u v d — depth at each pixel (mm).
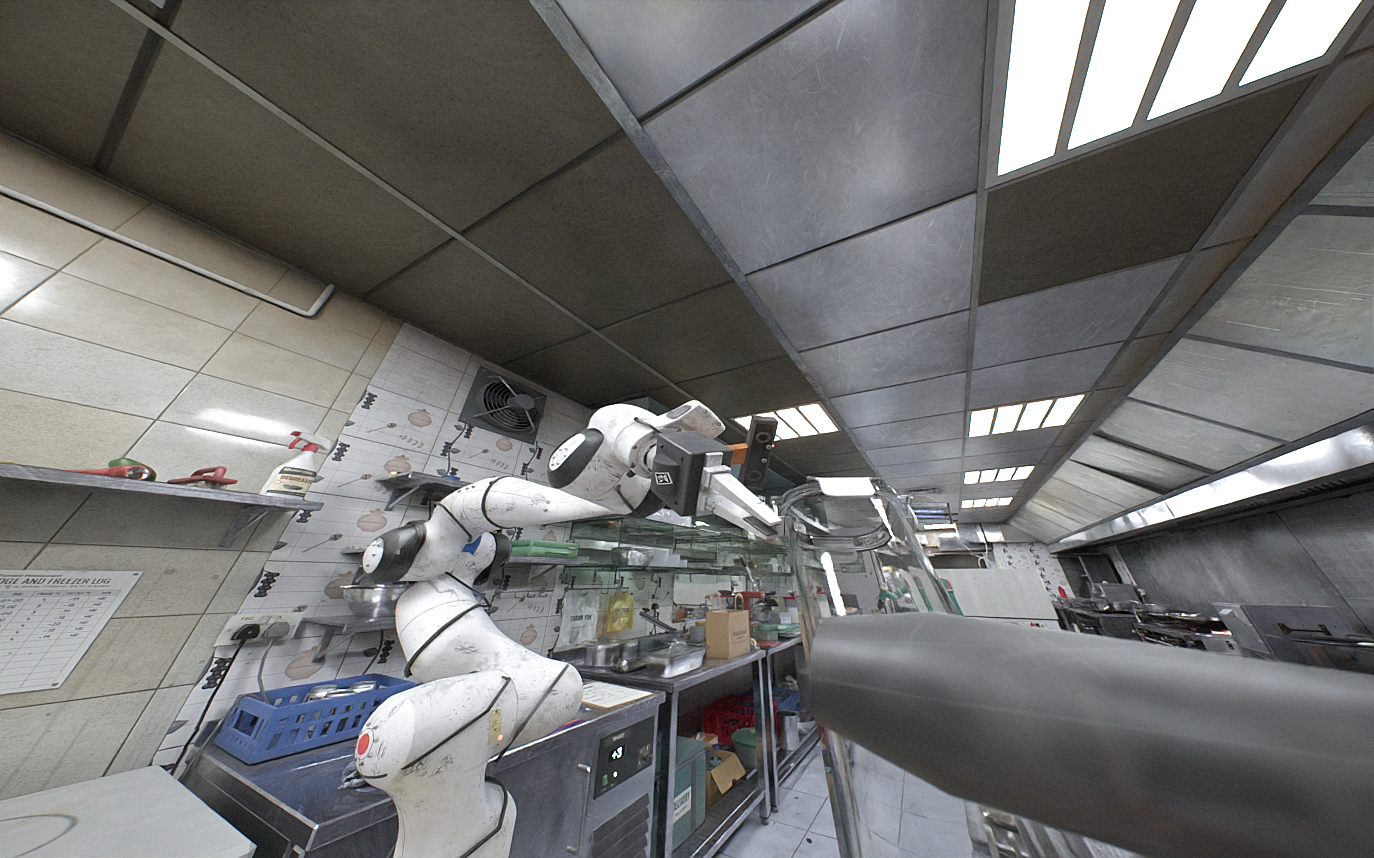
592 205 1140
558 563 1715
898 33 777
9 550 834
